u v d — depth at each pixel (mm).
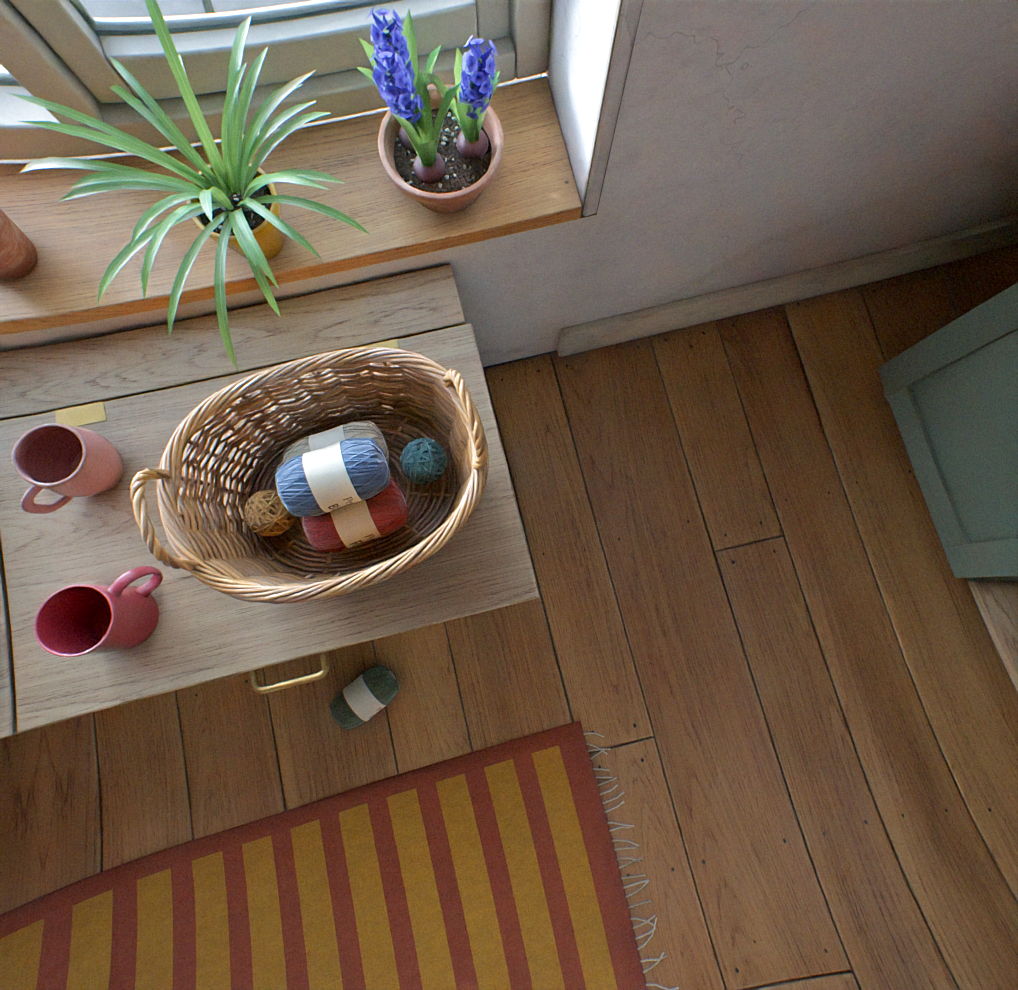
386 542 881
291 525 859
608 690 1303
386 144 841
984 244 1403
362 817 1260
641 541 1351
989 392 1089
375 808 1263
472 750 1292
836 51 758
